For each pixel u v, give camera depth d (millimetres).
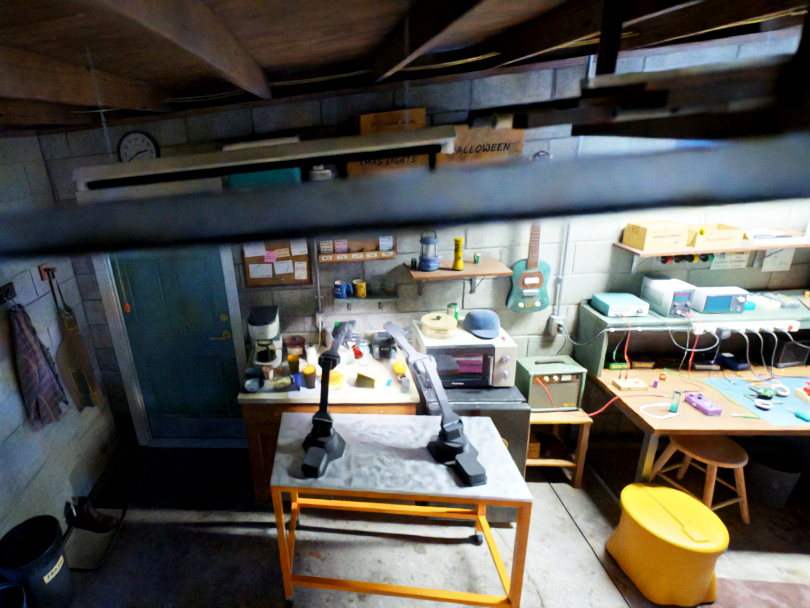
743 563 2013
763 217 2173
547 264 2336
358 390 2246
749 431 1873
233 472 2920
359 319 2692
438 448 1857
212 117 2410
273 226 412
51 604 2089
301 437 2048
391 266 2546
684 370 2300
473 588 2045
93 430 2996
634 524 1903
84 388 2759
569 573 2059
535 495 2486
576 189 362
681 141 2111
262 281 2687
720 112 855
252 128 2403
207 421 3219
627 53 2031
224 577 2236
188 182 2538
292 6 1110
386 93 2238
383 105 2259
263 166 1258
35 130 2684
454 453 1785
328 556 2279
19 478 2273
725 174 342
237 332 2833
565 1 1441
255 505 2646
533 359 2478
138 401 3184
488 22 1643
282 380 2413
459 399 2169
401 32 1415
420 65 2306
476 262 2356
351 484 1748
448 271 2293
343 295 2527
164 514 2660
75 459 2768
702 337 2417
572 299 2454
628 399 2135
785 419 1895
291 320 2765
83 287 2915
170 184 2559
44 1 866
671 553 1808
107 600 2191
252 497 2707
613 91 943
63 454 2651
